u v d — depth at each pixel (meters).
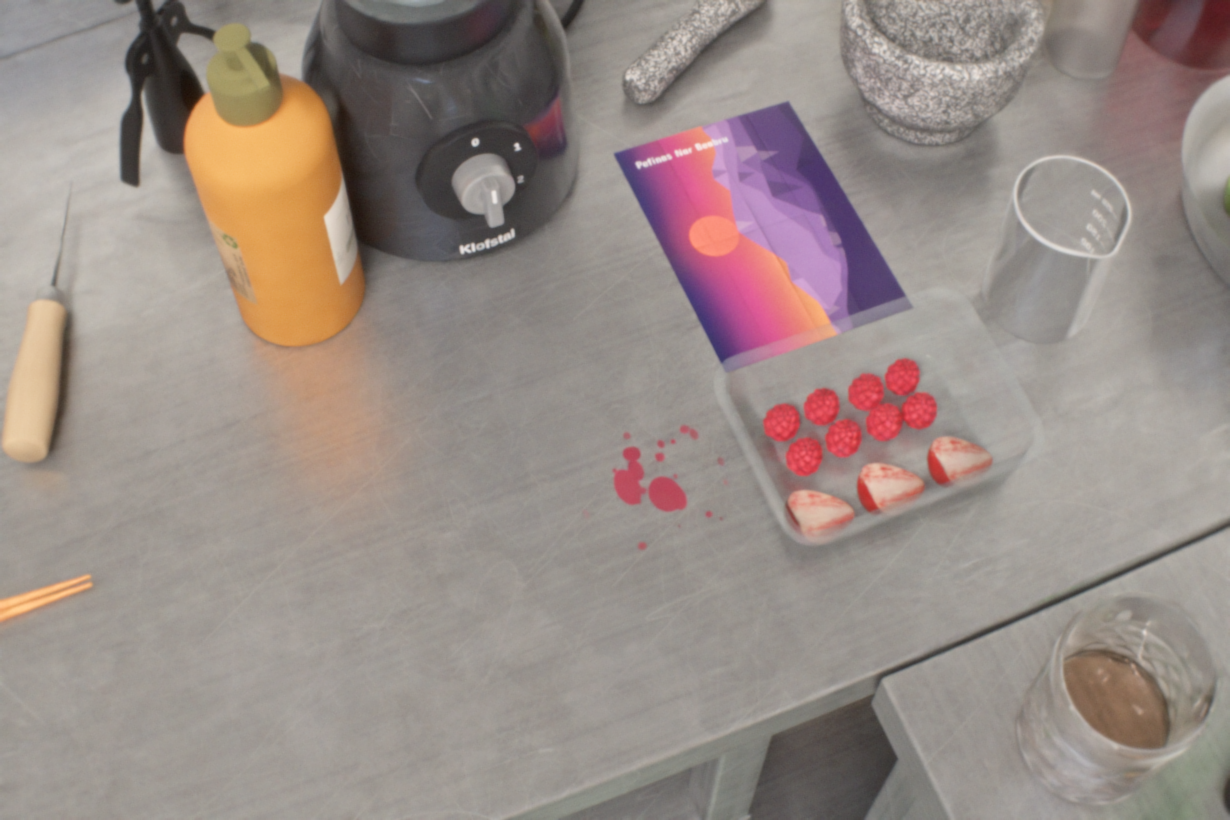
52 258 0.943
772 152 0.984
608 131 0.993
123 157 0.938
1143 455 0.875
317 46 0.850
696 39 1.002
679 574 0.837
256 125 0.763
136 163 0.939
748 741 0.822
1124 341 0.915
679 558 0.842
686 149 0.985
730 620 0.824
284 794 0.773
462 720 0.795
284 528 0.850
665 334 0.915
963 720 0.795
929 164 0.982
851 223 0.956
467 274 0.936
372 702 0.799
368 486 0.863
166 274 0.936
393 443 0.877
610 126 0.995
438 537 0.848
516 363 0.904
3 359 0.905
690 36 1.000
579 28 1.040
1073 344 0.913
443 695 0.802
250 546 0.844
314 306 0.876
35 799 0.768
